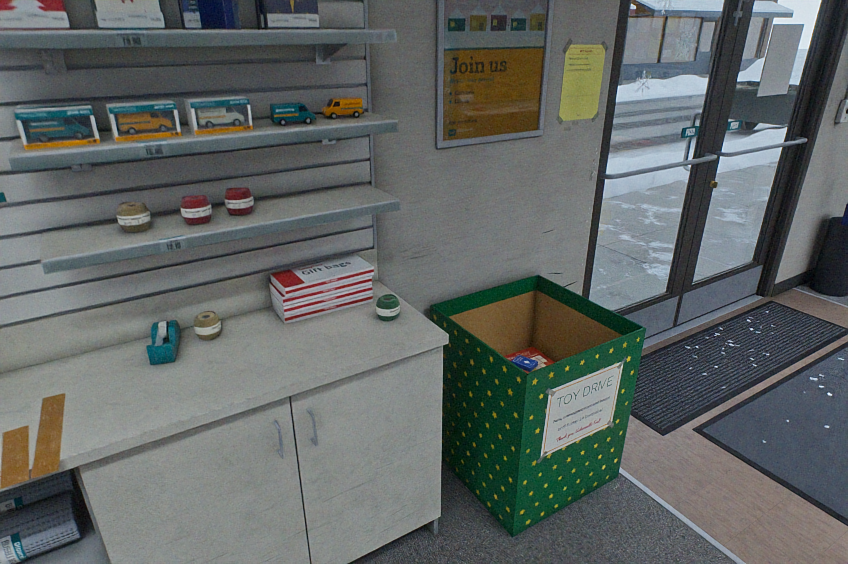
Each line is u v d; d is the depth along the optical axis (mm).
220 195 1561
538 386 1735
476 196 2077
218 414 1296
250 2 1428
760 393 2739
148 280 1539
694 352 3088
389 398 1602
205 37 1208
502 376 1801
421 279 2079
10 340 1412
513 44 1923
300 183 1673
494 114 1986
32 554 1389
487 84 1925
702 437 2449
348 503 1666
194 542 1420
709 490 2166
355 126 1466
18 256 1357
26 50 1227
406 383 1617
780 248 3602
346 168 1736
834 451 2355
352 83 1649
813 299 3700
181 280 1588
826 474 2233
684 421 2546
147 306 1563
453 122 1906
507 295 2321
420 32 1725
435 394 1698
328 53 1531
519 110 2040
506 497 1948
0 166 1276
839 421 2536
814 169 3420
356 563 1880
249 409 1336
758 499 2123
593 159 2342
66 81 1284
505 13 1862
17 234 1349
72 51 1271
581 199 2391
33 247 1367
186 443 1307
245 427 1378
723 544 1938
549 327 2389
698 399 2693
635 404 2658
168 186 1483
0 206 1311
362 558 1896
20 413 1276
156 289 1560
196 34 1197
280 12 1382
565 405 1852
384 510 1764
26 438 1196
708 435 2456
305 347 1537
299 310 1667
